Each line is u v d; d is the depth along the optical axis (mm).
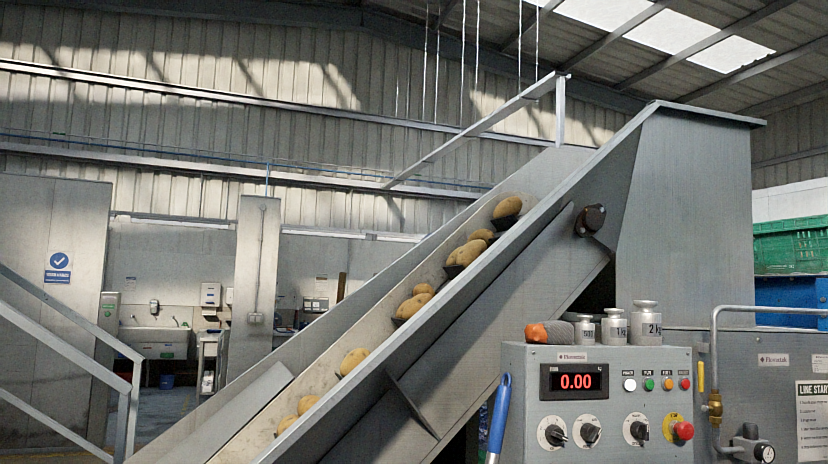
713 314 1333
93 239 4998
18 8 8025
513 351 1113
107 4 8249
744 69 9948
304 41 9359
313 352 1711
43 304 4827
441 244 1745
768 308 1389
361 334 1631
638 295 1507
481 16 9531
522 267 1439
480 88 10382
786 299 1955
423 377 1324
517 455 1070
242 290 5375
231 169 8620
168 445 1557
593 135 11161
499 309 1406
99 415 4897
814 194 6785
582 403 1088
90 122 8200
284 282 8831
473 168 10181
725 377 1387
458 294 1223
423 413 1316
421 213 9766
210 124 8751
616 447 1105
